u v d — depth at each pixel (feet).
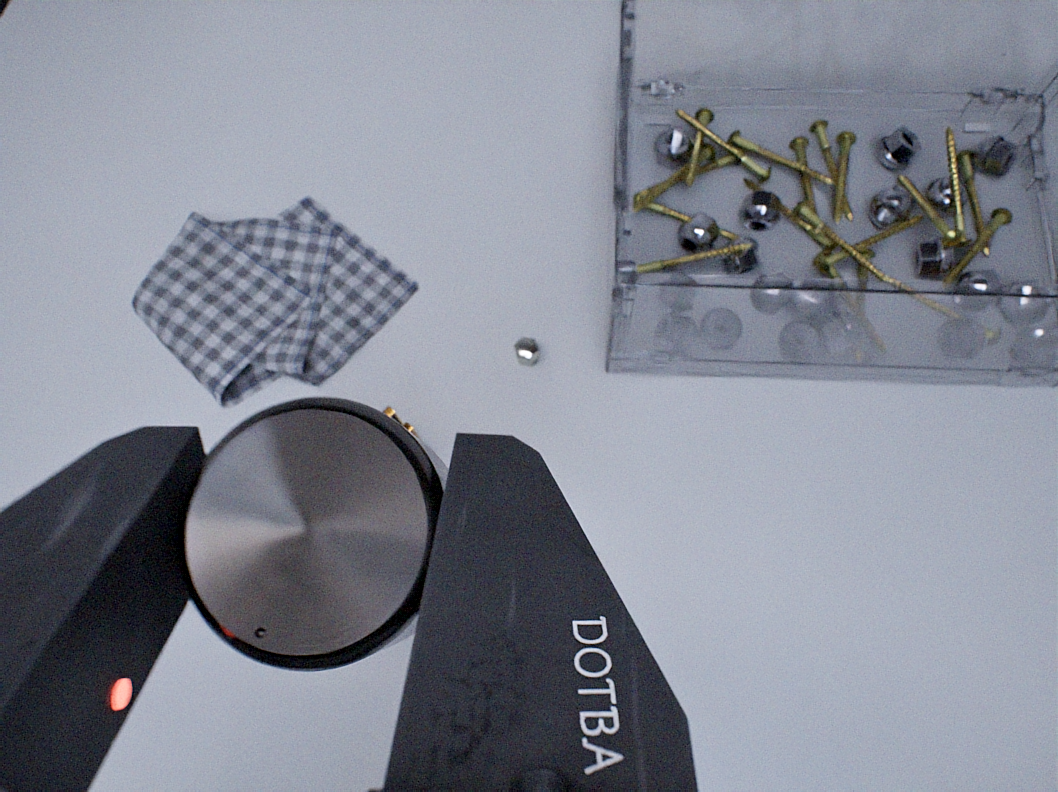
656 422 1.518
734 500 1.466
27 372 1.592
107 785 1.348
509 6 1.843
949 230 1.504
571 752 0.292
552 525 0.397
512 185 1.692
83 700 0.356
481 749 0.292
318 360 1.571
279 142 1.745
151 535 0.414
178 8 1.874
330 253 1.642
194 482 0.437
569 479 1.489
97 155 1.750
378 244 1.658
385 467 0.434
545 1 1.844
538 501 0.413
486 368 1.563
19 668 0.319
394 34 1.828
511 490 0.420
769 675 1.370
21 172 1.743
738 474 1.481
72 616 0.346
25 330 1.622
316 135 1.748
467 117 1.750
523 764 0.287
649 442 1.506
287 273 1.618
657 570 1.431
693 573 1.428
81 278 1.655
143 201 1.709
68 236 1.688
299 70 1.805
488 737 0.296
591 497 1.477
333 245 1.647
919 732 1.334
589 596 0.358
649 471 1.489
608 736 0.298
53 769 0.335
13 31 1.869
